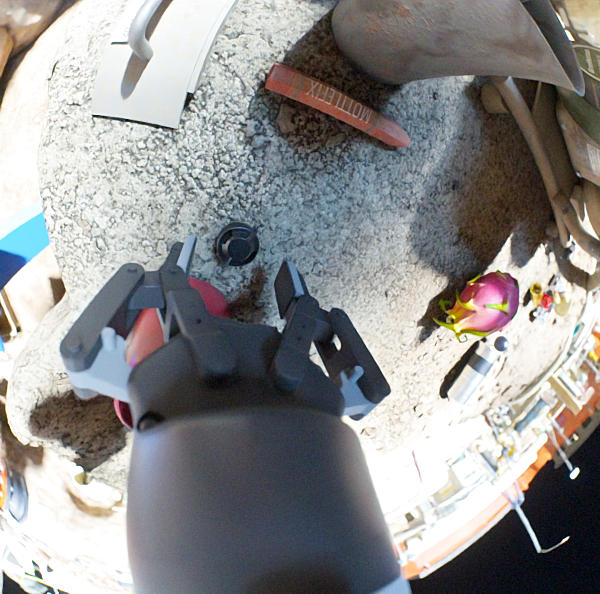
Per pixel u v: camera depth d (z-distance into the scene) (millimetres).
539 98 132
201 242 185
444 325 280
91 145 123
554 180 196
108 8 61
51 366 162
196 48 98
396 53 100
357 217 210
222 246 179
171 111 124
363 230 218
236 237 176
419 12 60
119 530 1238
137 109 117
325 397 96
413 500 1150
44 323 176
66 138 112
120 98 108
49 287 952
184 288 110
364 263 237
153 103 117
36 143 611
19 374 134
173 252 135
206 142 149
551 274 397
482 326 250
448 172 208
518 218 272
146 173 147
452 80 158
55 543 720
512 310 237
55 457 1410
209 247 189
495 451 4320
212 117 141
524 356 544
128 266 102
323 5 109
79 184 133
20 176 643
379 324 289
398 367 354
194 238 148
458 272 286
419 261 257
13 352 1008
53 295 980
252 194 177
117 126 123
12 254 333
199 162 155
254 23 110
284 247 207
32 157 633
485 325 248
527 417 2109
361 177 192
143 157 141
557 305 393
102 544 1057
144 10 54
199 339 83
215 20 89
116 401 118
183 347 87
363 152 180
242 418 51
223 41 113
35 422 139
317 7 109
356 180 192
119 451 266
